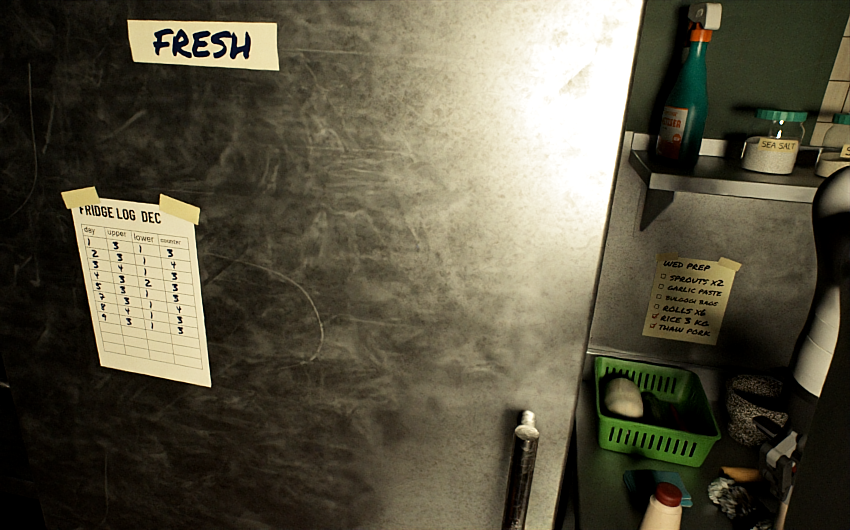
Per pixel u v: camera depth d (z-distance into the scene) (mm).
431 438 562
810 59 1001
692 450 1045
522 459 472
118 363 628
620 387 1139
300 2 444
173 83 494
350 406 572
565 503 1368
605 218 447
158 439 657
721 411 1209
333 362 558
